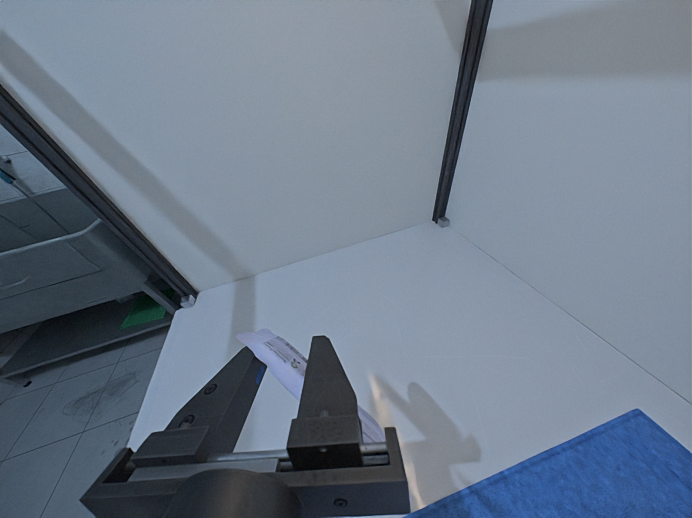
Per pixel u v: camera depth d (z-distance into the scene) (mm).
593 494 284
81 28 331
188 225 562
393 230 775
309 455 98
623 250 355
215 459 107
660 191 302
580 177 379
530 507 284
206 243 607
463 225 688
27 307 1079
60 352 1395
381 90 492
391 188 663
